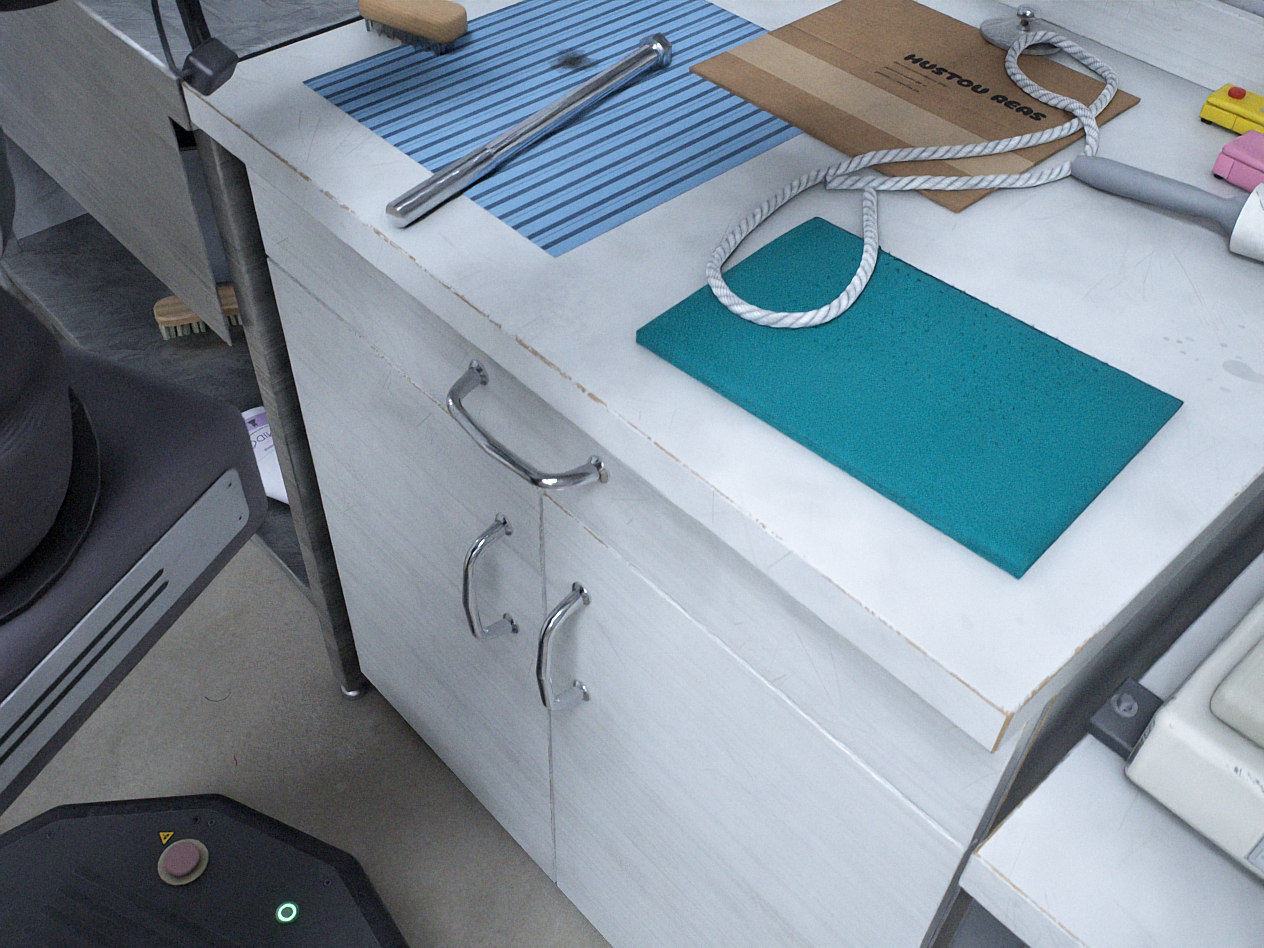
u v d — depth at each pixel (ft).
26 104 4.287
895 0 3.425
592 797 3.646
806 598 2.048
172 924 3.705
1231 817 1.830
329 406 3.721
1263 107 2.928
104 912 3.722
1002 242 2.637
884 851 2.494
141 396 1.751
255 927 3.705
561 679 3.373
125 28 3.225
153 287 6.176
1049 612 1.931
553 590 3.118
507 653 3.596
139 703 5.223
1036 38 3.184
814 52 3.198
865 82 3.092
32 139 4.456
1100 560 2.009
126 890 3.772
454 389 2.755
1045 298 2.502
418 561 3.796
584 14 3.347
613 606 2.897
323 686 5.305
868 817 2.476
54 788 4.934
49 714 1.555
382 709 5.230
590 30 3.282
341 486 4.012
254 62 3.119
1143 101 3.083
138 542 1.621
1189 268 2.586
